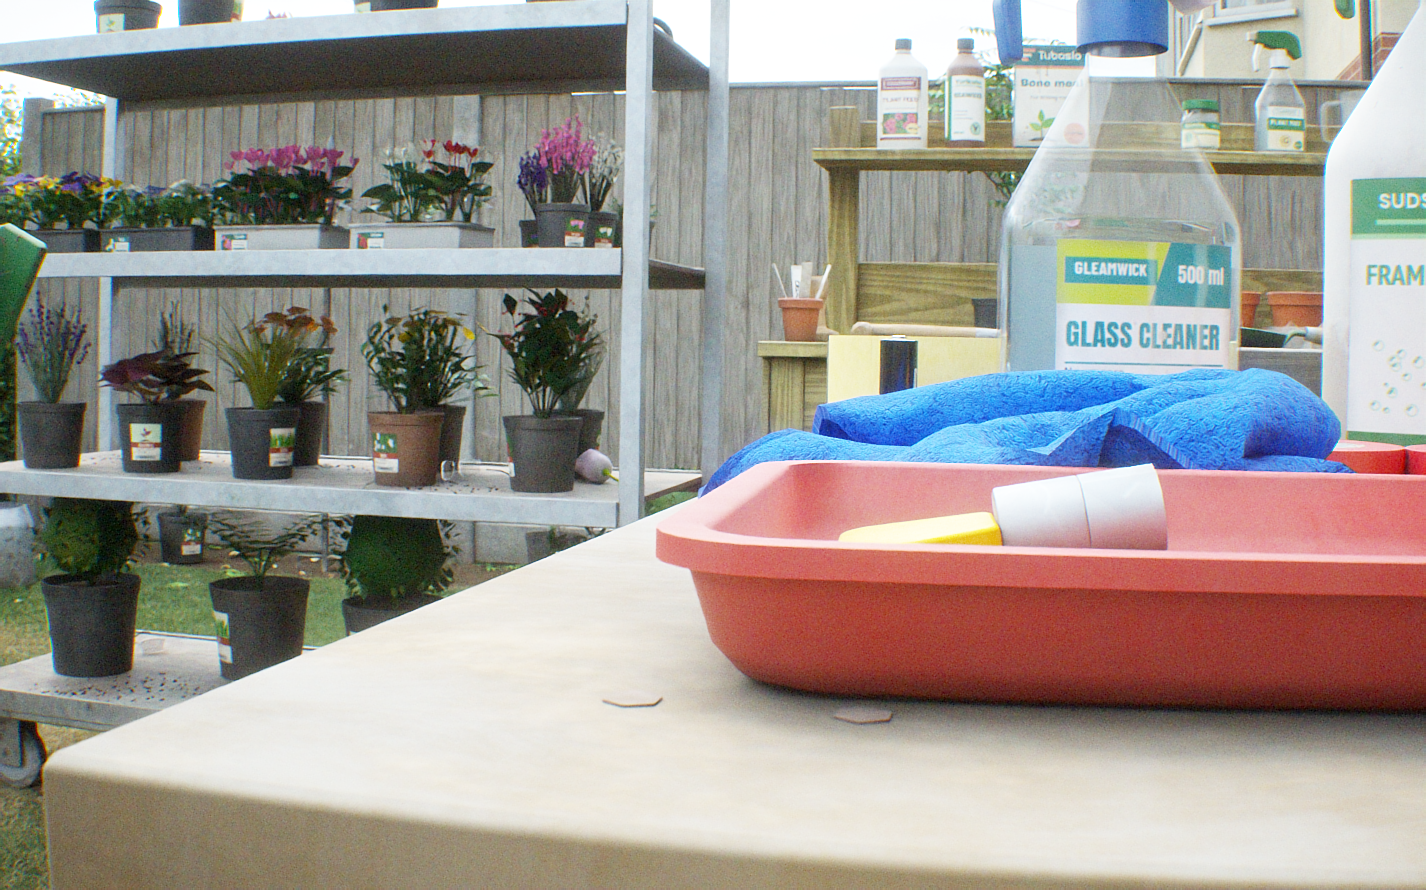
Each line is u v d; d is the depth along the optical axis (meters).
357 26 2.282
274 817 0.147
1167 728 0.178
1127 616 0.180
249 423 2.461
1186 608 0.179
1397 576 0.170
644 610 0.256
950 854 0.134
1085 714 0.186
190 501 2.378
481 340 5.512
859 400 0.411
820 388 2.155
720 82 2.698
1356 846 0.132
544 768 0.159
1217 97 4.888
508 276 2.831
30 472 2.450
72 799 0.153
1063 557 0.176
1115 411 0.309
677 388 5.352
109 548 2.635
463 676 0.202
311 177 2.434
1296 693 0.181
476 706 0.186
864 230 5.176
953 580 0.178
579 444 2.622
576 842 0.140
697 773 0.159
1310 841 0.134
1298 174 2.507
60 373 2.621
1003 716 0.185
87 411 5.911
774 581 0.186
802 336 2.237
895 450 0.380
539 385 2.413
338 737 0.168
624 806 0.146
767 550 0.182
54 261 2.424
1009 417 0.353
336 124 5.616
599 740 0.171
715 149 2.704
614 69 2.682
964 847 0.135
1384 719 0.180
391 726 0.174
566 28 2.324
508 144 5.462
